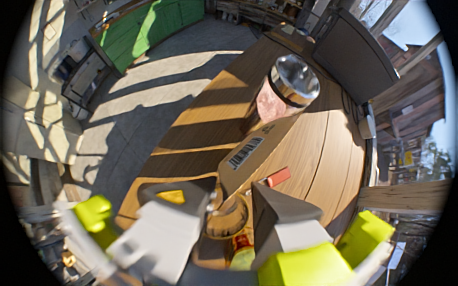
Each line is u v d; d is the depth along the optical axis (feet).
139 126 3.416
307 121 0.881
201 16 5.769
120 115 3.440
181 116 0.784
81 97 2.594
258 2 4.195
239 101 0.869
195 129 0.763
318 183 0.700
